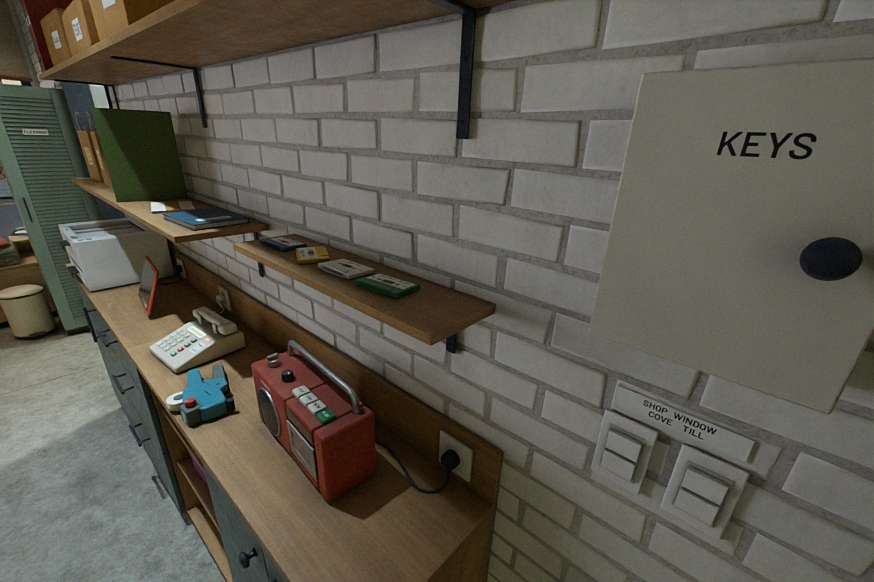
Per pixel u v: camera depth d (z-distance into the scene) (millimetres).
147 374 1127
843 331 321
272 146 1010
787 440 433
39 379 2532
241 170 1165
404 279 741
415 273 768
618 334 448
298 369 893
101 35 985
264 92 962
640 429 533
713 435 478
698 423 486
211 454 861
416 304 633
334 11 573
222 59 1013
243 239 1289
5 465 1893
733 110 330
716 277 370
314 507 749
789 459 437
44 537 1574
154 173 1387
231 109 1100
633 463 546
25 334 2968
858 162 291
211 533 1517
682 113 354
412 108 664
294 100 890
